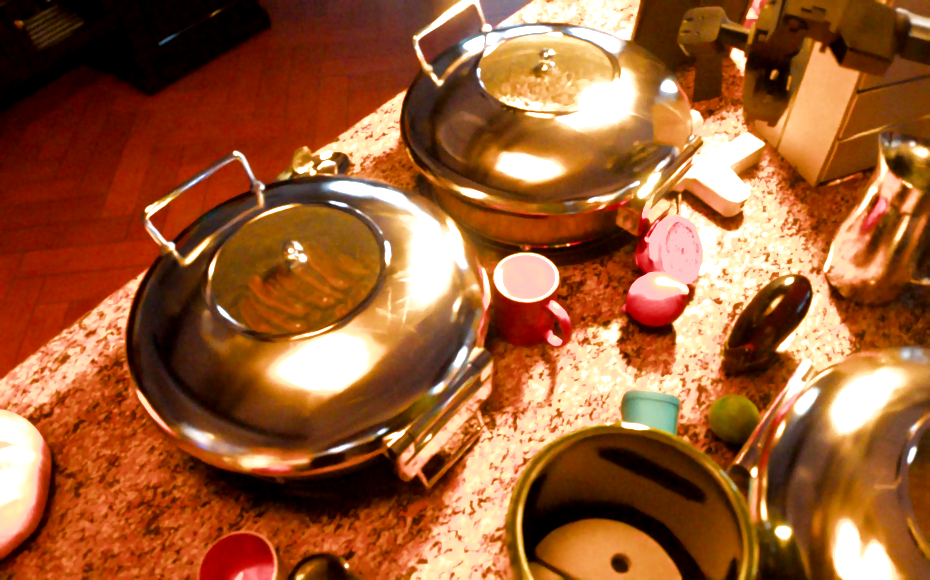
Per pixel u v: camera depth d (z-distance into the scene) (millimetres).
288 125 2739
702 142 963
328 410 683
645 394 794
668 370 886
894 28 634
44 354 952
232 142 2690
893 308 927
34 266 2335
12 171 2670
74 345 959
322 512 792
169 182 2563
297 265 756
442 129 943
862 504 577
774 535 604
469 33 3086
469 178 910
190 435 698
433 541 765
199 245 806
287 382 689
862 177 1088
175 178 2575
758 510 629
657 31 1198
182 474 830
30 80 3085
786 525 600
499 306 880
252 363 699
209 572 703
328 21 3213
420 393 709
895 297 911
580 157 889
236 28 3071
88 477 832
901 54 644
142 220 806
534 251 1019
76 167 2653
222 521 791
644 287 887
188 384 705
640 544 722
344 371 695
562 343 871
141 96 2923
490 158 903
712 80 1208
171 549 773
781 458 642
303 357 698
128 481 827
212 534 782
